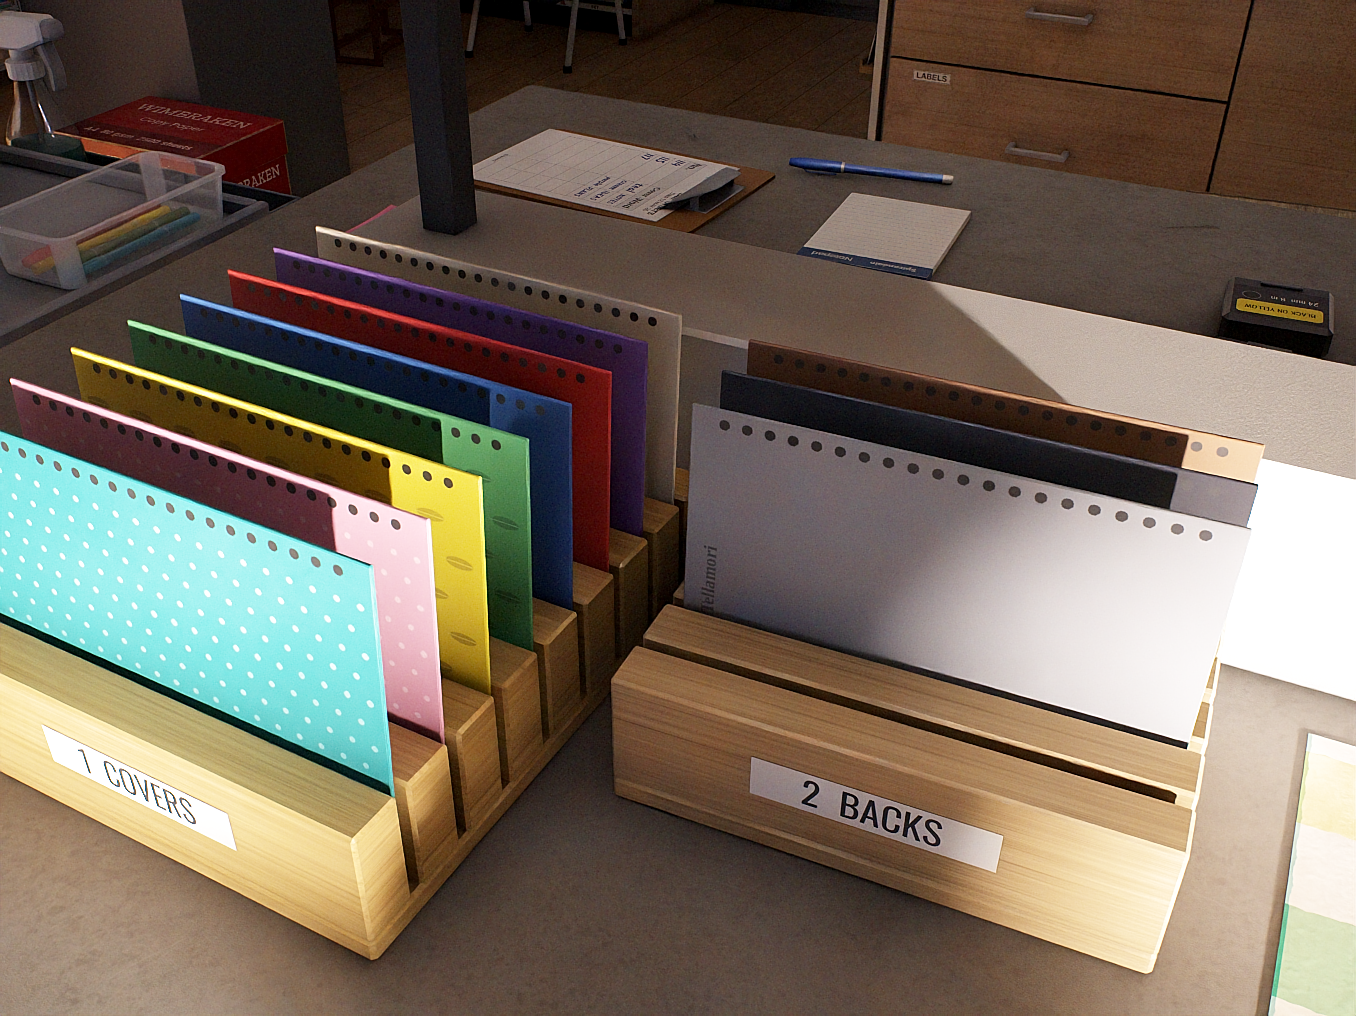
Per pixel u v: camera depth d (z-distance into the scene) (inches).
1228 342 27.08
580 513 23.58
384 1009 19.26
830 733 20.29
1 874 21.24
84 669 21.35
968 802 19.49
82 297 41.35
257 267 40.70
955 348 26.76
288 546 18.05
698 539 22.24
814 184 46.97
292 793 19.17
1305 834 22.13
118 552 20.07
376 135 158.35
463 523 19.78
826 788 20.51
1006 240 42.95
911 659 21.60
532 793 22.79
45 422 21.63
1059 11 89.31
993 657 20.95
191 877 21.23
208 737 20.10
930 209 44.37
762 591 22.20
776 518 21.41
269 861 19.88
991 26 91.75
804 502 21.06
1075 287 40.01
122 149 91.81
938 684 21.23
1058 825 19.01
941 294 28.86
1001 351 26.67
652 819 22.33
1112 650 20.04
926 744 20.11
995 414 21.70
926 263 40.70
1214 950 20.24
